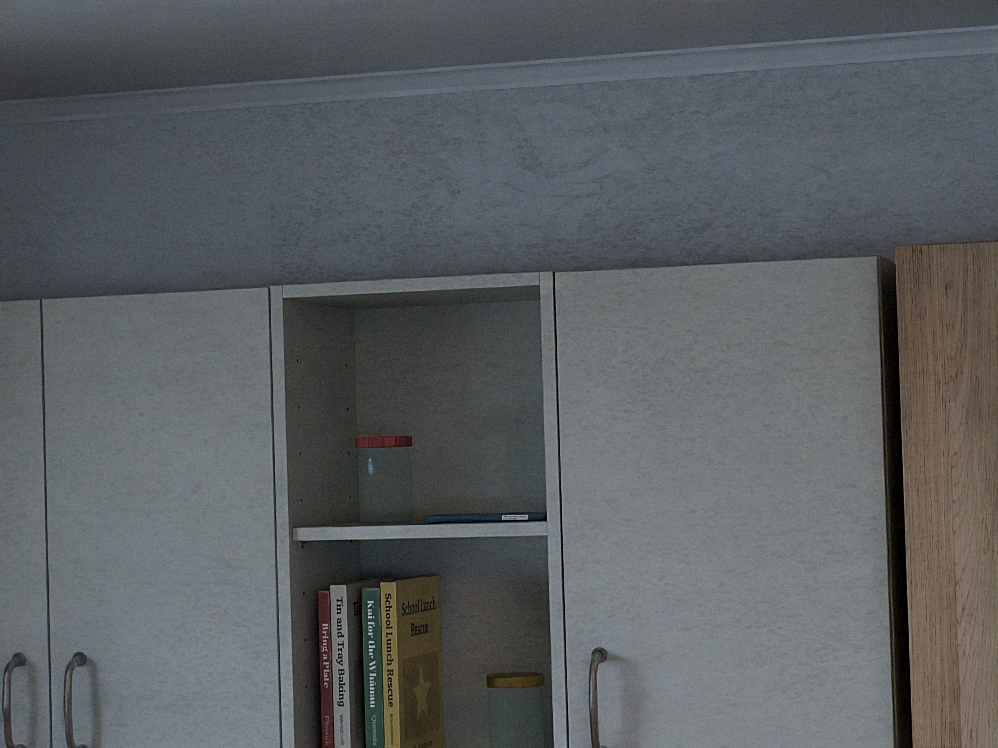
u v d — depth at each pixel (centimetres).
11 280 386.6
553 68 361.2
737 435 321.7
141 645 344.0
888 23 338.9
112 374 346.3
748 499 321.0
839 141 351.3
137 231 380.9
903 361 303.3
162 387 344.2
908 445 302.8
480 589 360.9
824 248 351.5
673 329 324.4
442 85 366.8
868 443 316.9
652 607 324.2
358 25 328.5
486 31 335.8
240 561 340.3
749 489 321.0
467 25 330.9
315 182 373.1
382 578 365.1
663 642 323.6
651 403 324.9
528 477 359.3
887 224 349.2
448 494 362.6
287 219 374.1
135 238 381.0
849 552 317.2
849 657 316.9
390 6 315.7
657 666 323.8
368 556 365.8
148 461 344.5
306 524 345.1
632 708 324.5
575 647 326.9
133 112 380.9
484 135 365.9
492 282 331.4
